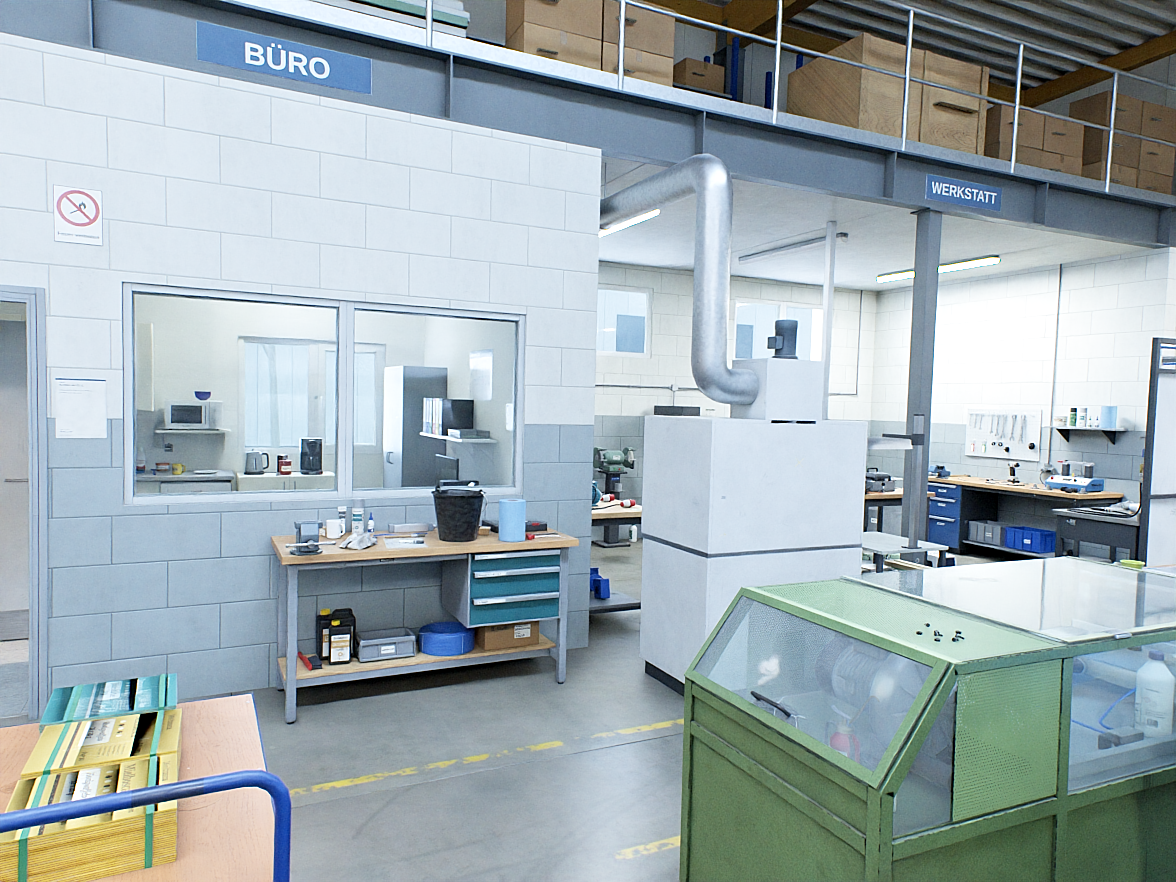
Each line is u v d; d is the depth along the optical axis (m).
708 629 4.341
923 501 6.795
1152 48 10.599
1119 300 8.403
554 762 3.698
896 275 9.619
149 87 4.144
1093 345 8.633
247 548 4.468
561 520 5.298
